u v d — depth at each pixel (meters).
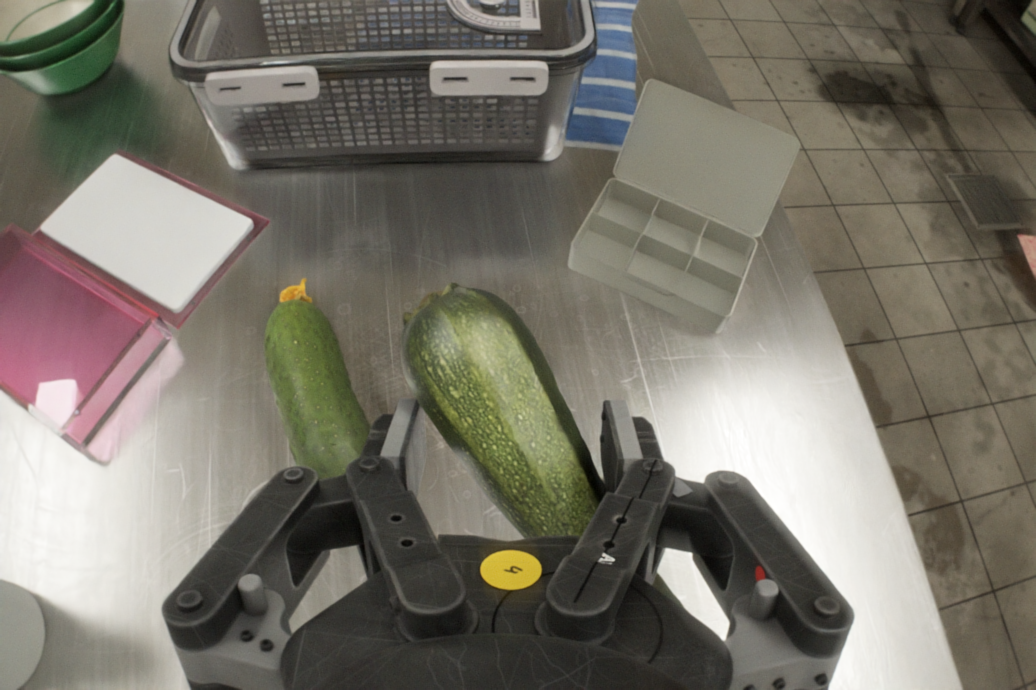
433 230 0.517
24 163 0.530
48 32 0.486
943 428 1.400
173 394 0.438
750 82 1.909
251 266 0.491
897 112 1.921
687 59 0.645
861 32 2.124
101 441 0.417
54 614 0.360
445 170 0.548
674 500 0.170
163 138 0.551
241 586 0.130
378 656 0.089
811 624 0.122
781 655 0.124
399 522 0.144
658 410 0.459
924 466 1.353
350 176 0.539
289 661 0.116
